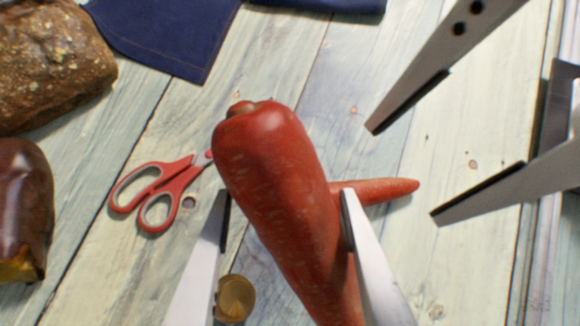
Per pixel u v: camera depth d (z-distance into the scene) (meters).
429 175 0.460
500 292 0.419
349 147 0.465
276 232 0.148
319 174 0.149
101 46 0.437
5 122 0.404
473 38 0.101
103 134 0.450
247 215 0.151
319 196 0.148
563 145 0.096
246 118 0.136
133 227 0.417
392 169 0.459
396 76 0.504
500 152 0.476
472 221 0.444
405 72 0.117
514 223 0.447
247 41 0.507
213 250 0.142
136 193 0.429
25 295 0.387
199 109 0.469
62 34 0.409
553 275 0.429
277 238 0.149
